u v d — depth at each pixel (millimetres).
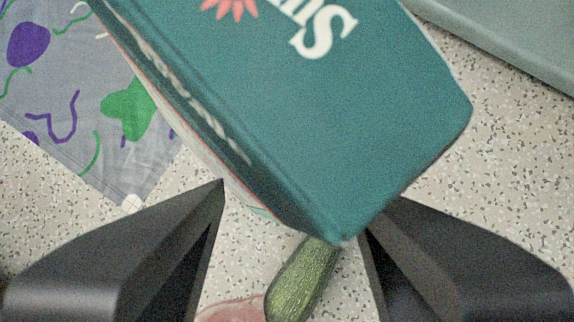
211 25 71
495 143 355
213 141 113
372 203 74
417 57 77
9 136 421
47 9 436
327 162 73
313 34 74
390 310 109
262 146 72
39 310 70
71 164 405
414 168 75
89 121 409
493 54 354
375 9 76
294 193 72
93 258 81
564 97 353
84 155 404
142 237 92
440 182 357
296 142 72
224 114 71
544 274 73
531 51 331
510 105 358
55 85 420
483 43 348
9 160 416
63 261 79
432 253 82
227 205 379
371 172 74
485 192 350
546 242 338
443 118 77
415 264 88
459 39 373
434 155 77
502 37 336
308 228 86
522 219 343
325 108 73
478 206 350
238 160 102
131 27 76
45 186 407
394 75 75
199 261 120
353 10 75
